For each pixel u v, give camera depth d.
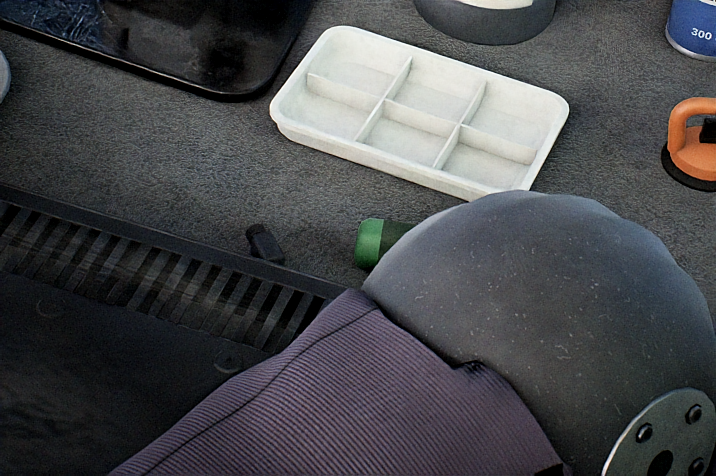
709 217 1.278
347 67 1.348
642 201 1.282
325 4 1.408
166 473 0.446
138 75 1.315
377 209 1.241
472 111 1.315
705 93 1.384
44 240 1.135
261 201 1.232
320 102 1.314
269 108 1.306
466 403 0.457
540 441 0.459
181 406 1.004
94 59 1.316
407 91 1.336
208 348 1.039
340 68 1.346
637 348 0.472
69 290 1.059
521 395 0.464
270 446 0.449
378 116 1.301
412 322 0.479
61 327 1.037
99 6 1.350
